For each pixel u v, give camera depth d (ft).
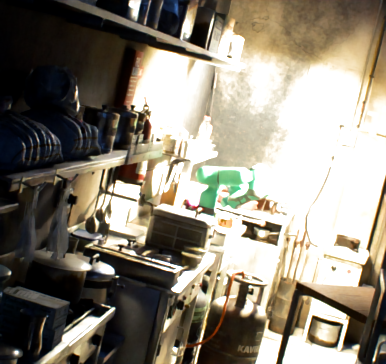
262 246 21.474
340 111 23.862
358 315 12.541
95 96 13.992
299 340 23.166
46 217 13.096
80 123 10.873
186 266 14.716
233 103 24.337
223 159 24.483
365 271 24.022
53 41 11.546
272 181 24.293
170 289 13.215
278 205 23.925
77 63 12.722
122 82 15.114
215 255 18.073
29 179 8.891
